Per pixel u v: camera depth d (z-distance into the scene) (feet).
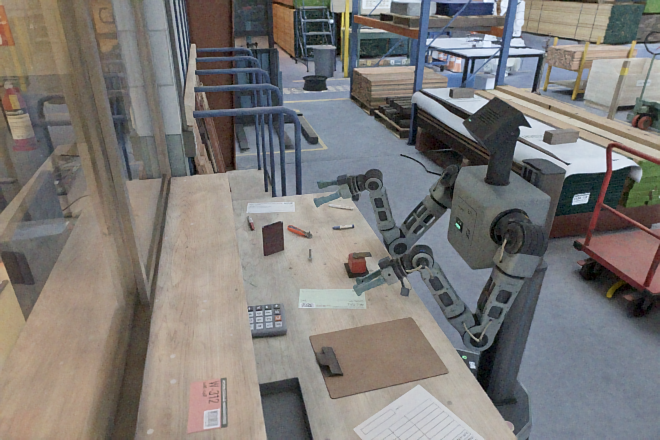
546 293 9.758
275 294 4.845
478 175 4.989
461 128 14.143
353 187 5.370
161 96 6.073
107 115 3.214
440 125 15.721
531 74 32.439
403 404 3.591
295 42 36.459
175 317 3.858
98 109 3.183
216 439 2.836
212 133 11.060
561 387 7.506
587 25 47.815
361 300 4.754
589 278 10.143
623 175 10.664
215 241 4.979
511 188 4.680
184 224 5.322
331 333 4.298
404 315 4.548
